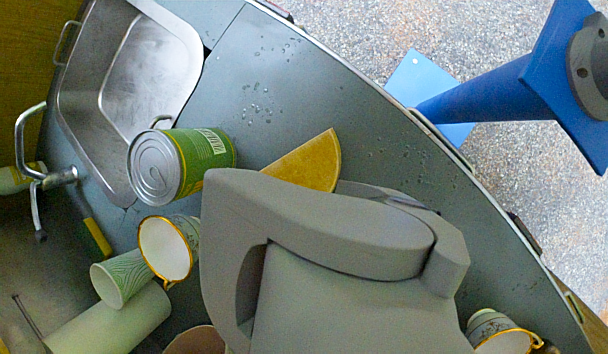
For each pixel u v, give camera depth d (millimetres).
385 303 54
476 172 1005
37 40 326
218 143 282
